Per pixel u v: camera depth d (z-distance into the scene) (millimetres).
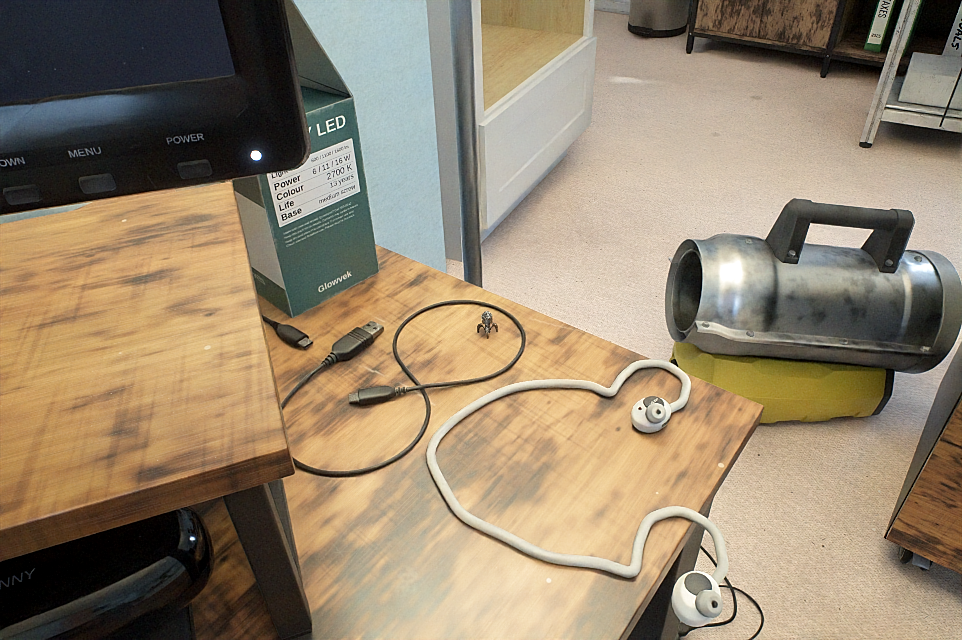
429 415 424
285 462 247
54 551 292
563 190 2237
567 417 422
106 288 323
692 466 390
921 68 2298
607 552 349
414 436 414
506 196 1872
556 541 355
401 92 1029
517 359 462
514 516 367
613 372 452
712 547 1204
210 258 341
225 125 227
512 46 2105
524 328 490
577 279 1846
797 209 1209
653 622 493
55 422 256
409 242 1170
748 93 2843
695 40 3407
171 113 221
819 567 1168
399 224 1133
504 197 1862
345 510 373
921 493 1030
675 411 423
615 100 2826
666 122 2638
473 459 398
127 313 308
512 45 2113
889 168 2290
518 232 2042
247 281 325
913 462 1205
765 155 2393
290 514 372
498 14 2262
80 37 204
